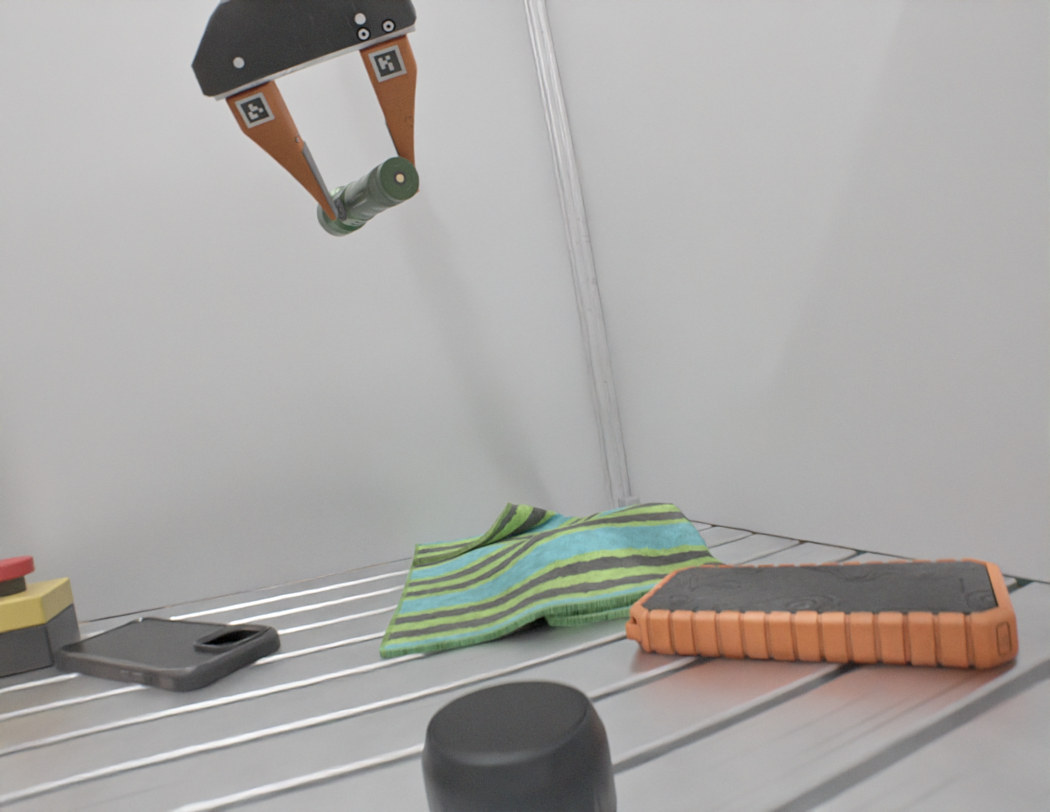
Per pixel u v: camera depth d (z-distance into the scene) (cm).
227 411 59.9
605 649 33.7
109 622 53.4
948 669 24.0
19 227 54.2
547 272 71.6
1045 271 28.2
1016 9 27.5
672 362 60.3
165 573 57.2
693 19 48.7
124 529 56.2
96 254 56.4
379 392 64.9
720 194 50.0
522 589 43.6
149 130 58.3
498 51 71.1
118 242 57.1
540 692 20.4
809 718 22.9
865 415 40.1
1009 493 31.4
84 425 55.5
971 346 32.4
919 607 25.5
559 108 71.3
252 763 26.0
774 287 46.3
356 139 65.2
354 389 64.0
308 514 61.9
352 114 65.2
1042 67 26.9
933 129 32.2
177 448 58.2
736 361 51.7
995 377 31.4
